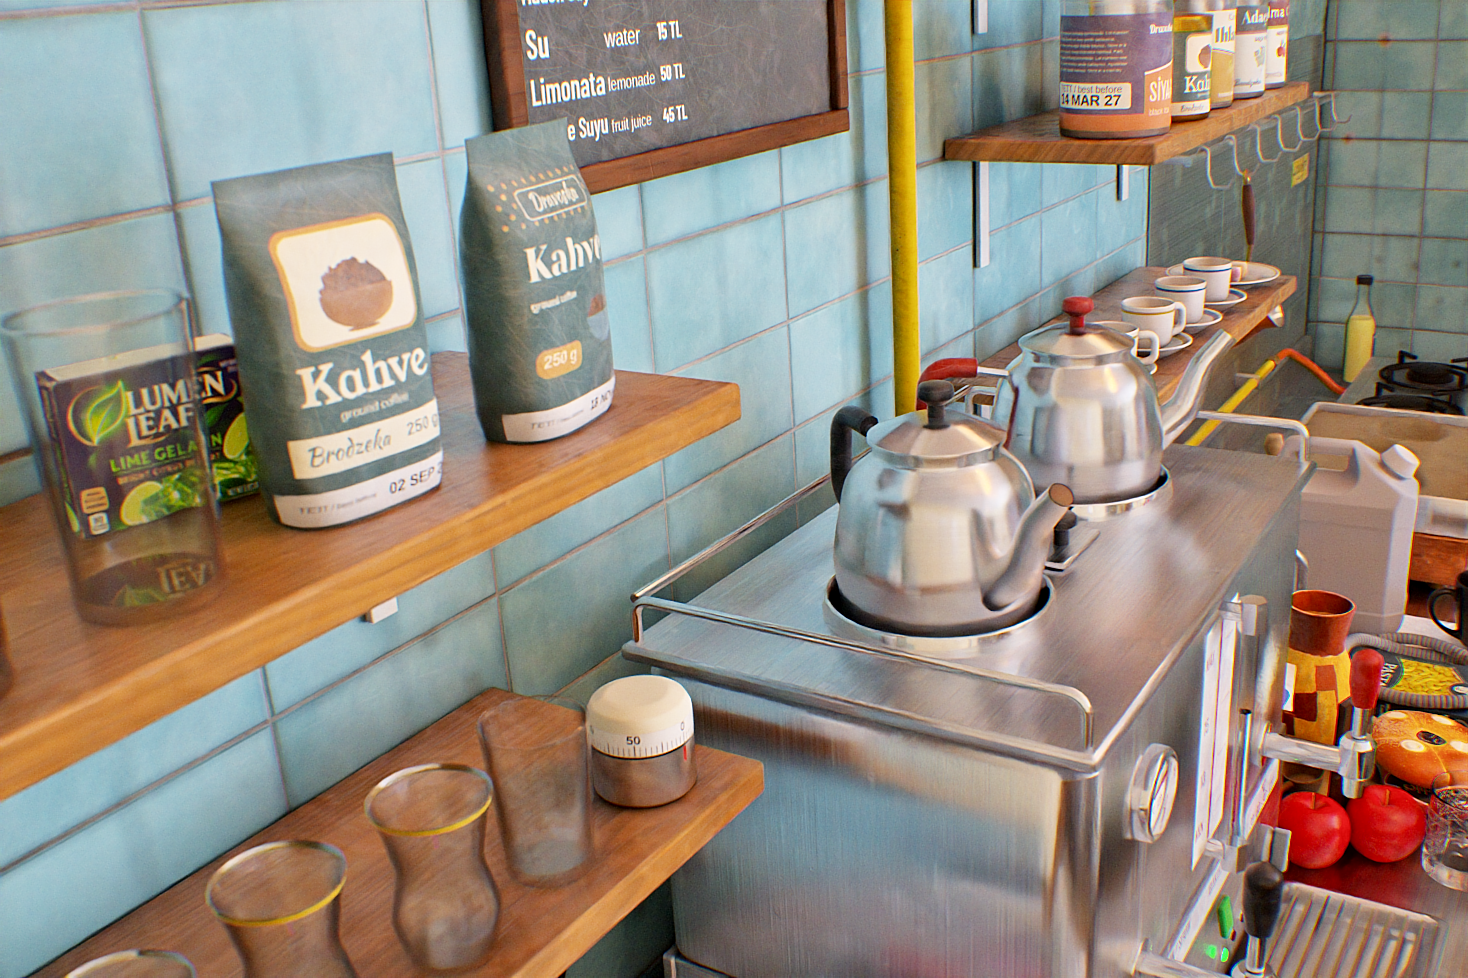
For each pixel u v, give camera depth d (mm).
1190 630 964
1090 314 1822
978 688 905
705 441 1187
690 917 1055
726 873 1019
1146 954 981
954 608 945
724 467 1219
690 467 1173
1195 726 1033
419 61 864
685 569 1028
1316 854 1432
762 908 1011
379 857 805
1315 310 3141
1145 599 1013
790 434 1303
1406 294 3026
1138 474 1166
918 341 1391
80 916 745
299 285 585
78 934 745
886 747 904
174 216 738
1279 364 2923
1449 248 2951
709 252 1154
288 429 599
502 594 999
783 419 1288
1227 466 1259
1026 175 1685
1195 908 1118
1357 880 1435
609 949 1171
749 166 1185
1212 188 2352
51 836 724
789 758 951
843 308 1354
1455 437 2248
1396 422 2351
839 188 1317
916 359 1394
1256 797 1265
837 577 1004
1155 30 1370
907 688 911
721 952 1049
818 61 1235
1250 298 1856
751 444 1248
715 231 1158
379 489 627
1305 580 1868
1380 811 1437
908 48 1293
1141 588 1030
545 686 1053
